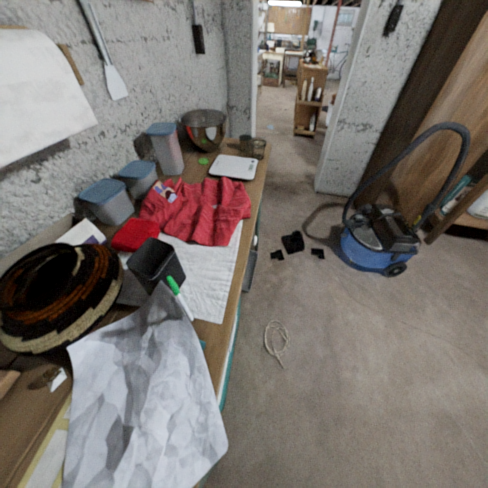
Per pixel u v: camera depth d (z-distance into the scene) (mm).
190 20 946
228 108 1737
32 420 274
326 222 1807
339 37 7030
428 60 1174
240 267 467
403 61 1308
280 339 1099
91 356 325
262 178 755
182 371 314
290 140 3154
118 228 537
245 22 1339
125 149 642
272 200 2006
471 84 1010
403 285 1379
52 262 371
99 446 258
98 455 253
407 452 820
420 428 872
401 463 798
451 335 1157
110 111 570
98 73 521
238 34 1390
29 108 317
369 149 1724
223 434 276
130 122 649
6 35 294
